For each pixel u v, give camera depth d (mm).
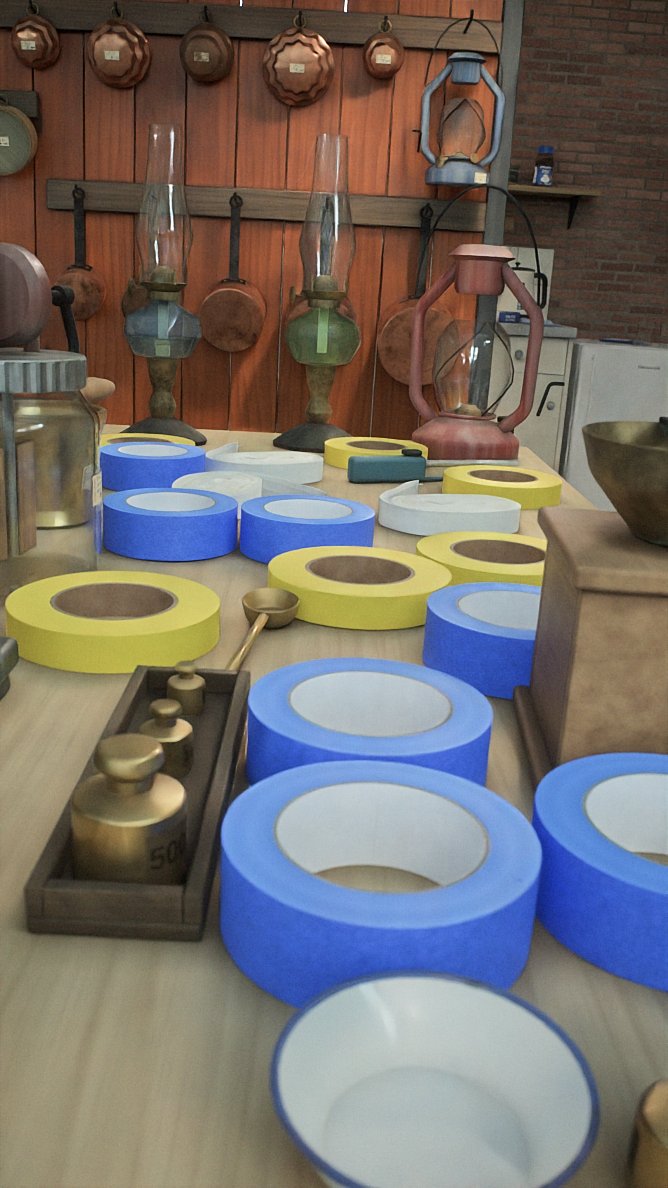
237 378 2634
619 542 483
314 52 2319
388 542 947
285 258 2544
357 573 802
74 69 2414
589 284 4465
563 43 4175
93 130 2456
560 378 4036
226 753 468
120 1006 331
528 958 366
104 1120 285
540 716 534
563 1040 286
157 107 2440
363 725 532
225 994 339
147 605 699
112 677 599
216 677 562
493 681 597
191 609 652
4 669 547
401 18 2359
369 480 1217
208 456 1220
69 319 782
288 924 328
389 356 2493
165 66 2412
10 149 2396
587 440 477
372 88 2424
